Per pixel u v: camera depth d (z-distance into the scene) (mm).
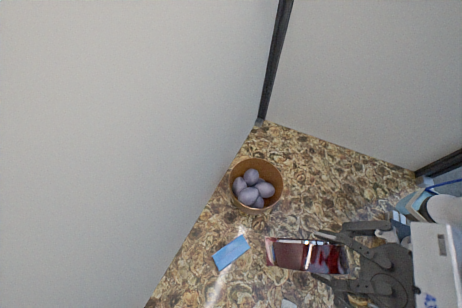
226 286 512
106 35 145
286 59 652
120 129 193
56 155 147
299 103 767
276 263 267
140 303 449
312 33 552
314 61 611
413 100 557
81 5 124
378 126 675
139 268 367
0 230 132
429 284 123
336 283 218
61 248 185
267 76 701
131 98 190
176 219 447
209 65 305
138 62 181
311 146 832
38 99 123
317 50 581
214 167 570
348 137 777
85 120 157
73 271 211
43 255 170
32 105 121
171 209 396
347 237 238
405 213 458
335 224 617
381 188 700
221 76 363
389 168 757
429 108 553
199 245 578
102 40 144
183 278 524
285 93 763
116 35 152
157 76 211
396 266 187
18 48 106
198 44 256
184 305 487
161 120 248
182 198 429
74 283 220
